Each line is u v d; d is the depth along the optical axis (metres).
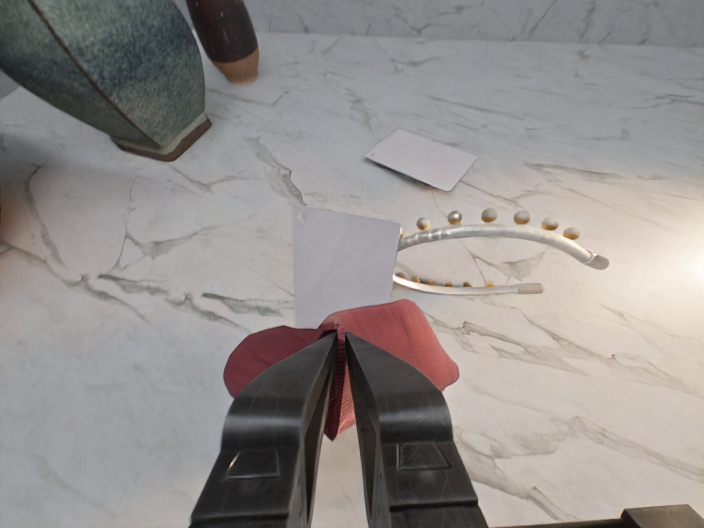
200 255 0.267
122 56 0.238
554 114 0.396
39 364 0.214
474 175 0.328
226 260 0.264
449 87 0.436
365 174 0.329
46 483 0.175
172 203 0.304
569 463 0.181
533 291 0.207
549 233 0.131
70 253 0.269
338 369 0.127
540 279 0.253
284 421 0.060
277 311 0.237
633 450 0.185
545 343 0.222
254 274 0.256
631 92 0.428
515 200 0.306
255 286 0.250
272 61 0.483
